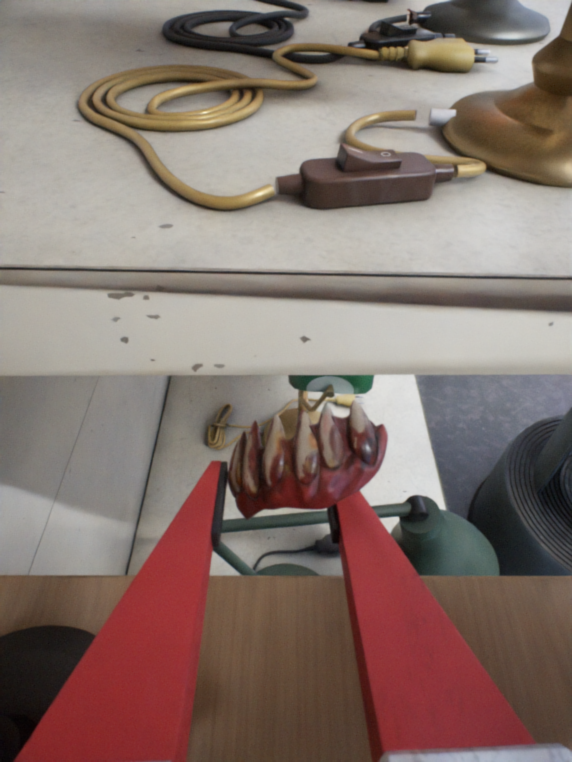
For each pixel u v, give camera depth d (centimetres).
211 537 13.6
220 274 18.3
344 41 39.3
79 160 23.7
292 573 84.9
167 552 12.6
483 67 35.6
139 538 91.1
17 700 18.9
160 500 96.4
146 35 39.0
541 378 146.8
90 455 71.0
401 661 9.9
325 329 20.2
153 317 19.7
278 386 117.2
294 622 23.1
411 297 19.1
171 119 26.4
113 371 21.8
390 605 11.1
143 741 8.6
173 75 31.3
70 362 21.4
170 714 9.0
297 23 42.9
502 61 36.7
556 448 90.2
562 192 22.8
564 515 92.5
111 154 24.3
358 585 11.7
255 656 22.1
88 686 9.4
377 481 100.1
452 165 22.0
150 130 26.3
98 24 40.9
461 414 137.0
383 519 94.5
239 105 27.9
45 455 57.6
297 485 13.4
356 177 20.4
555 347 21.0
